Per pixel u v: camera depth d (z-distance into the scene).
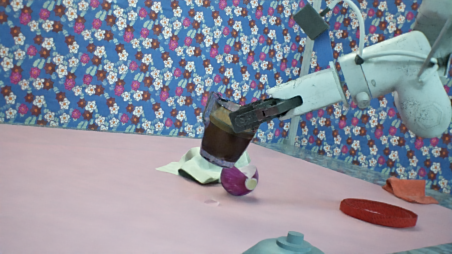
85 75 1.508
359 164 1.797
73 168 1.038
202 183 1.121
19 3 1.357
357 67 0.814
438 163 1.581
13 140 1.182
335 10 1.916
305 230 0.908
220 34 1.754
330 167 1.648
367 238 0.922
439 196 1.473
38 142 1.214
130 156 1.258
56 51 1.444
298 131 2.010
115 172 1.072
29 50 1.399
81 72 1.499
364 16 1.820
